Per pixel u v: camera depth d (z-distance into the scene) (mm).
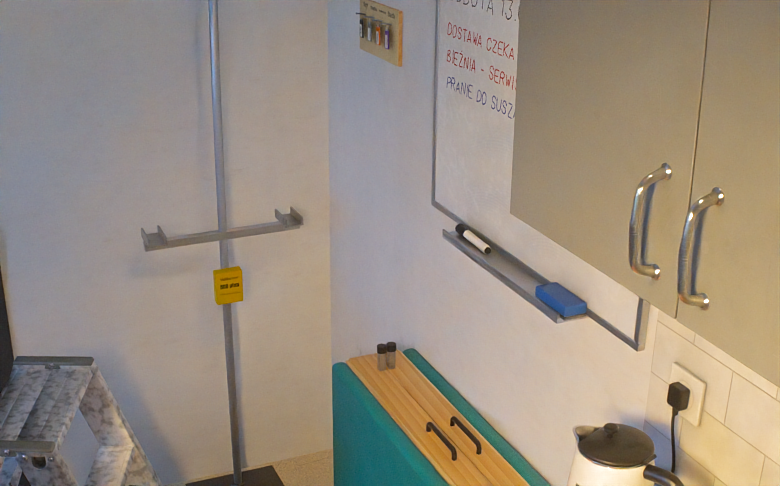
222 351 3291
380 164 2844
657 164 1228
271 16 2978
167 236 3082
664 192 1224
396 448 2363
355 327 3210
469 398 2544
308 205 3237
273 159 3136
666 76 1187
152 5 2827
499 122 2182
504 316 2320
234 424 3222
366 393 2565
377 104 2802
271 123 3093
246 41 2974
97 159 2915
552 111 1424
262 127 3086
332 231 3275
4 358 2989
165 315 3168
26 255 2924
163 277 3122
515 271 2171
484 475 2240
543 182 1474
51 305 3006
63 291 3007
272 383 3407
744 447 1613
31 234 2909
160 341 3191
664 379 1789
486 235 2309
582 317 1991
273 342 3355
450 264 2535
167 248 3095
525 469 2260
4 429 2278
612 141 1306
